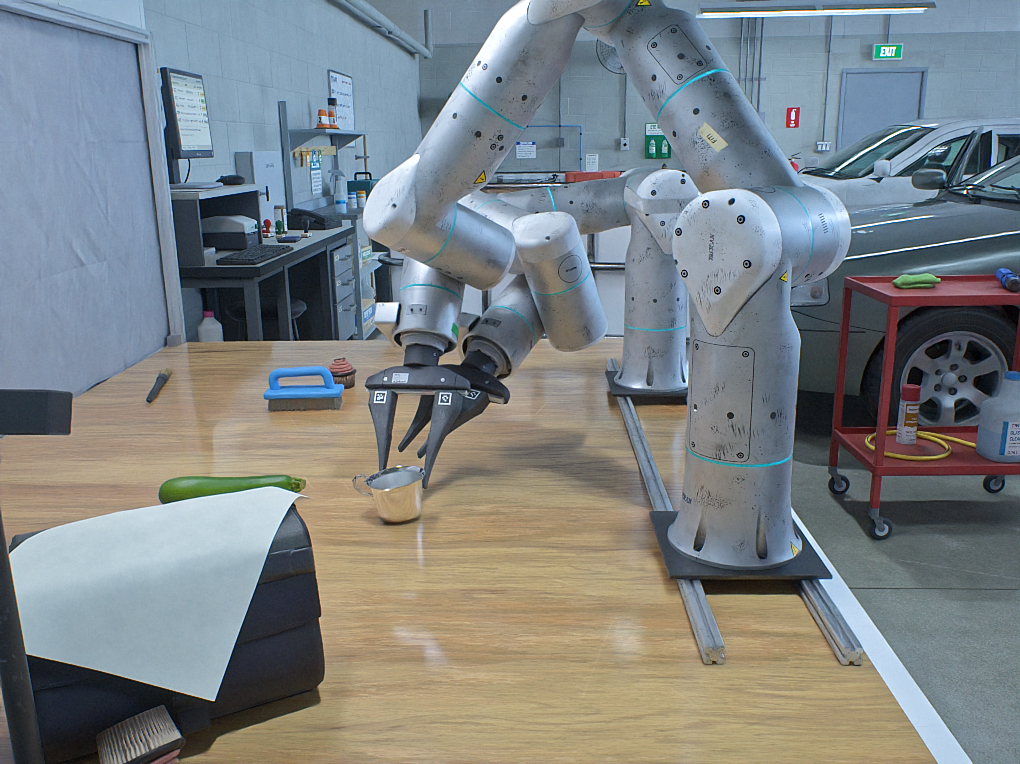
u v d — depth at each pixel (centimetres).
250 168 448.4
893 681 85.6
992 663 226.4
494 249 126.8
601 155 1106.5
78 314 190.9
